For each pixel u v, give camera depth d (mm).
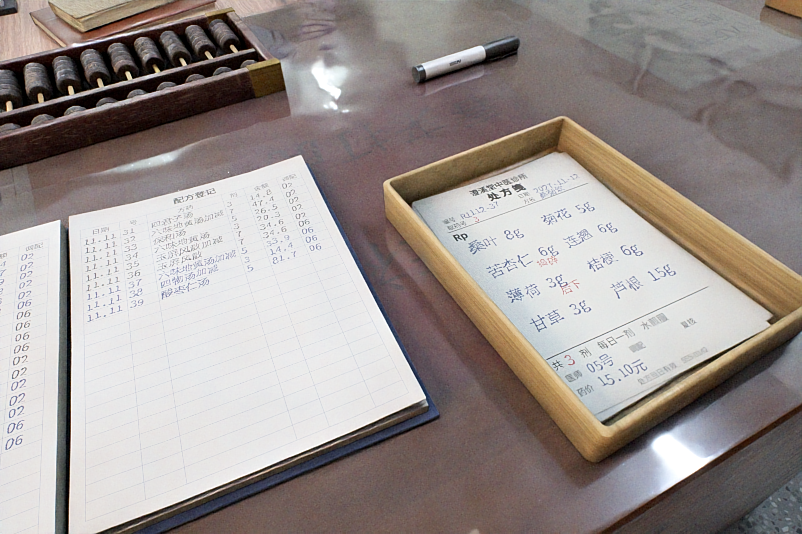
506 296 362
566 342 335
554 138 475
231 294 367
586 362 324
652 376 317
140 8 1019
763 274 352
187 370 326
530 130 453
